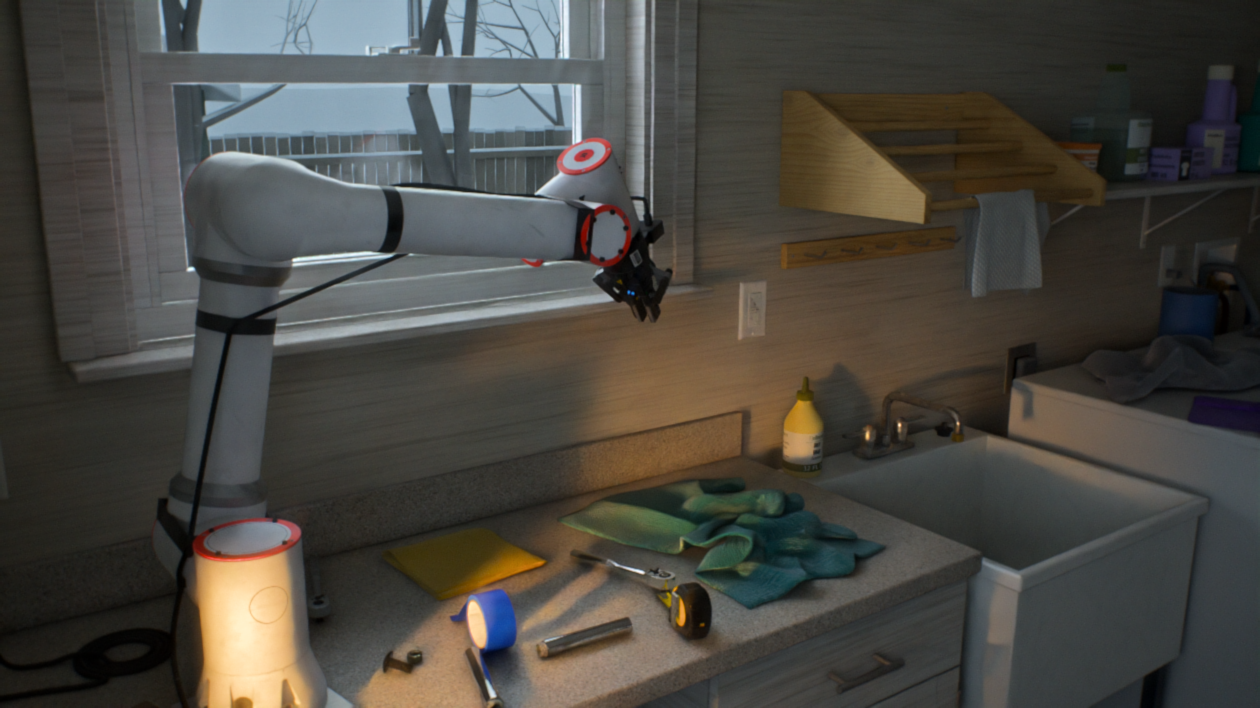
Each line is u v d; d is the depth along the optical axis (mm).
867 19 2208
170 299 1589
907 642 1717
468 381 1832
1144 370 2532
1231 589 2169
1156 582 2075
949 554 1739
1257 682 2149
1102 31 2681
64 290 1430
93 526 1526
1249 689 2164
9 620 1466
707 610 1447
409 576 1649
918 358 2505
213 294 1279
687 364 2105
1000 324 2663
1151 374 2387
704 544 1662
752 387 2217
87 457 1504
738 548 1648
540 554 1735
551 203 1382
